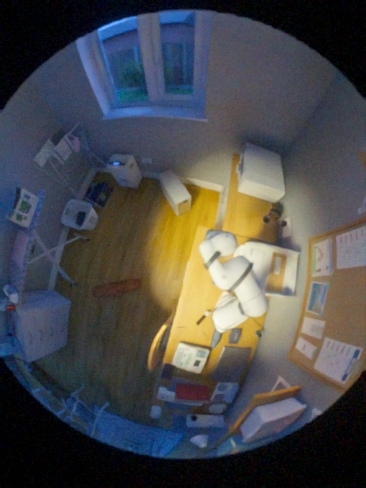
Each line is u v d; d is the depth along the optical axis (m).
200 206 1.801
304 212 0.682
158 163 1.609
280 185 0.859
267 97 0.575
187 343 0.739
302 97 0.445
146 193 1.853
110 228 1.722
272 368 0.498
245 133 0.934
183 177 1.782
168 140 1.221
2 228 0.625
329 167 0.463
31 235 0.778
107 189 1.882
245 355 0.696
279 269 0.678
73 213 1.734
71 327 1.339
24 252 0.731
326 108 0.363
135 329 1.397
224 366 0.678
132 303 1.483
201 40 0.350
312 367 0.269
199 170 1.578
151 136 1.198
